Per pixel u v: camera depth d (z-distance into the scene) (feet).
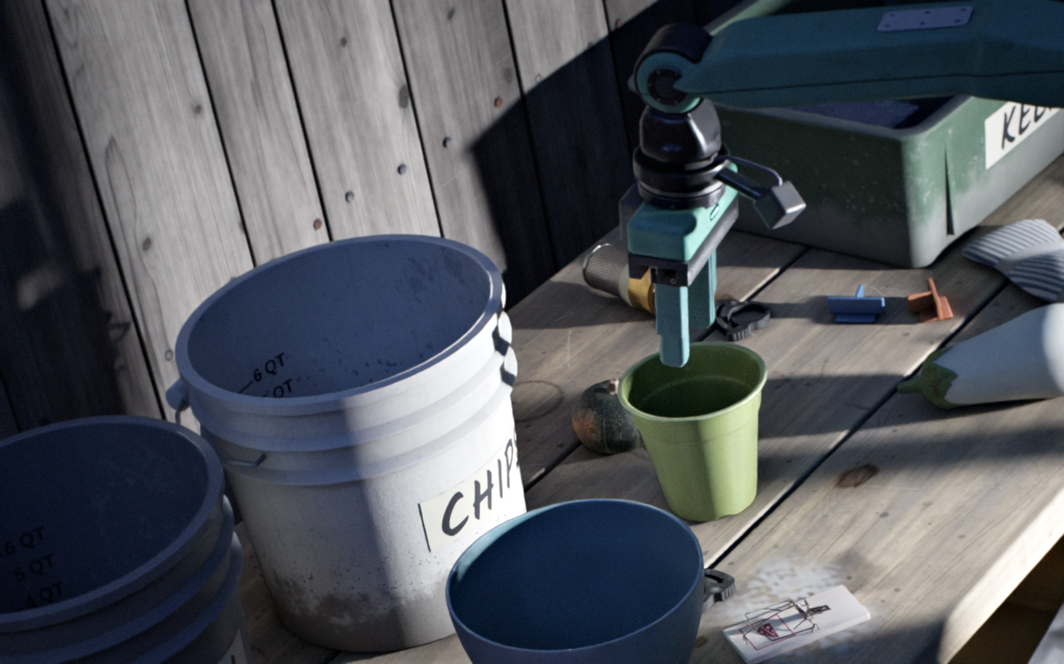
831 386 7.155
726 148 6.065
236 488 6.380
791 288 7.637
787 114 7.469
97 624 5.535
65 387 6.760
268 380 6.699
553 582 6.247
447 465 6.219
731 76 5.763
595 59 8.187
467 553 6.074
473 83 7.749
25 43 6.330
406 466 6.122
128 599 5.545
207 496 5.725
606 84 8.267
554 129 8.110
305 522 6.259
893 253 7.592
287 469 6.152
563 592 6.257
